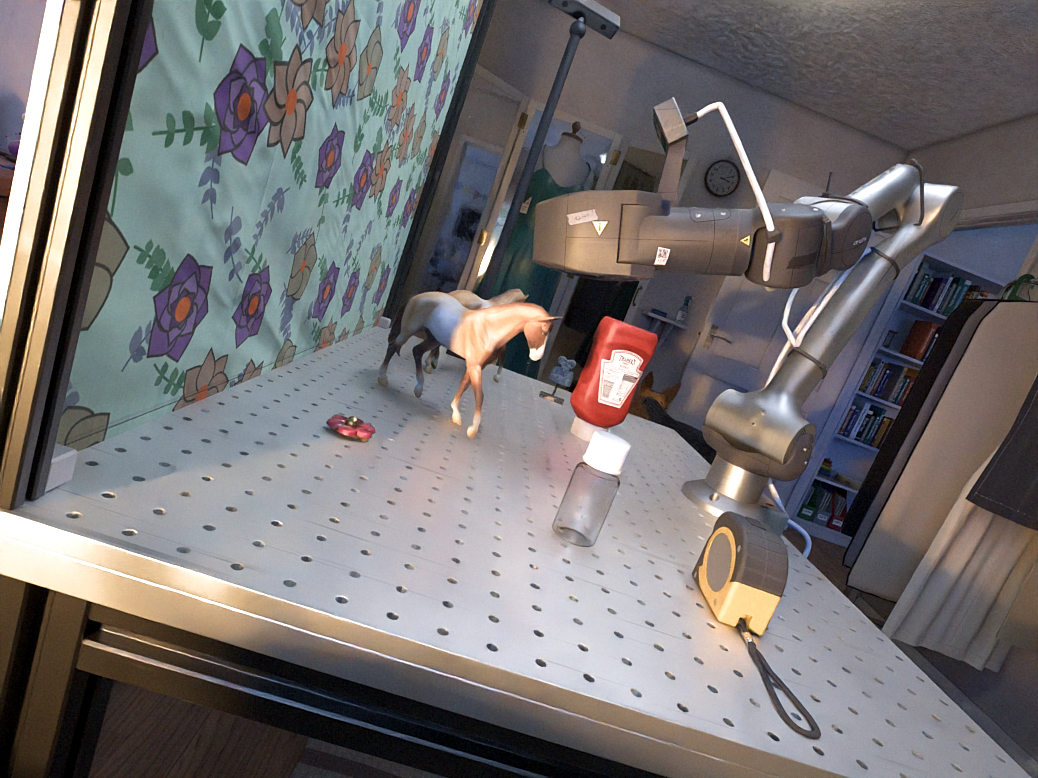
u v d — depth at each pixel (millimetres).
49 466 282
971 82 2891
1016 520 1878
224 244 417
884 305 3663
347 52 511
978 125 3255
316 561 316
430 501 445
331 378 656
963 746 379
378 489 428
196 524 309
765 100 3812
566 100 3795
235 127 377
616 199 587
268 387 553
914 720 386
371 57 572
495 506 476
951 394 2108
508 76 3762
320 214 586
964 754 367
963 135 3420
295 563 308
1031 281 2215
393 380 746
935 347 2239
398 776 1129
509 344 2945
